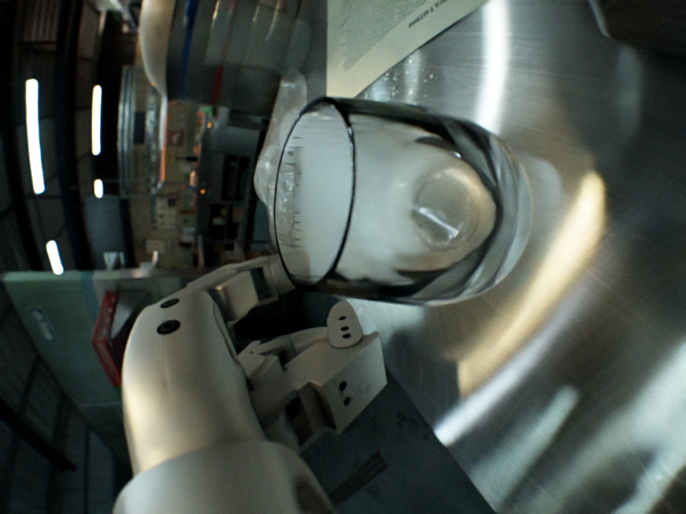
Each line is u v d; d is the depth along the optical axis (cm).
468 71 12.6
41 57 191.0
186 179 594.2
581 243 8.7
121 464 268.0
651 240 6.3
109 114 427.4
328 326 11.9
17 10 101.1
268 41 48.5
